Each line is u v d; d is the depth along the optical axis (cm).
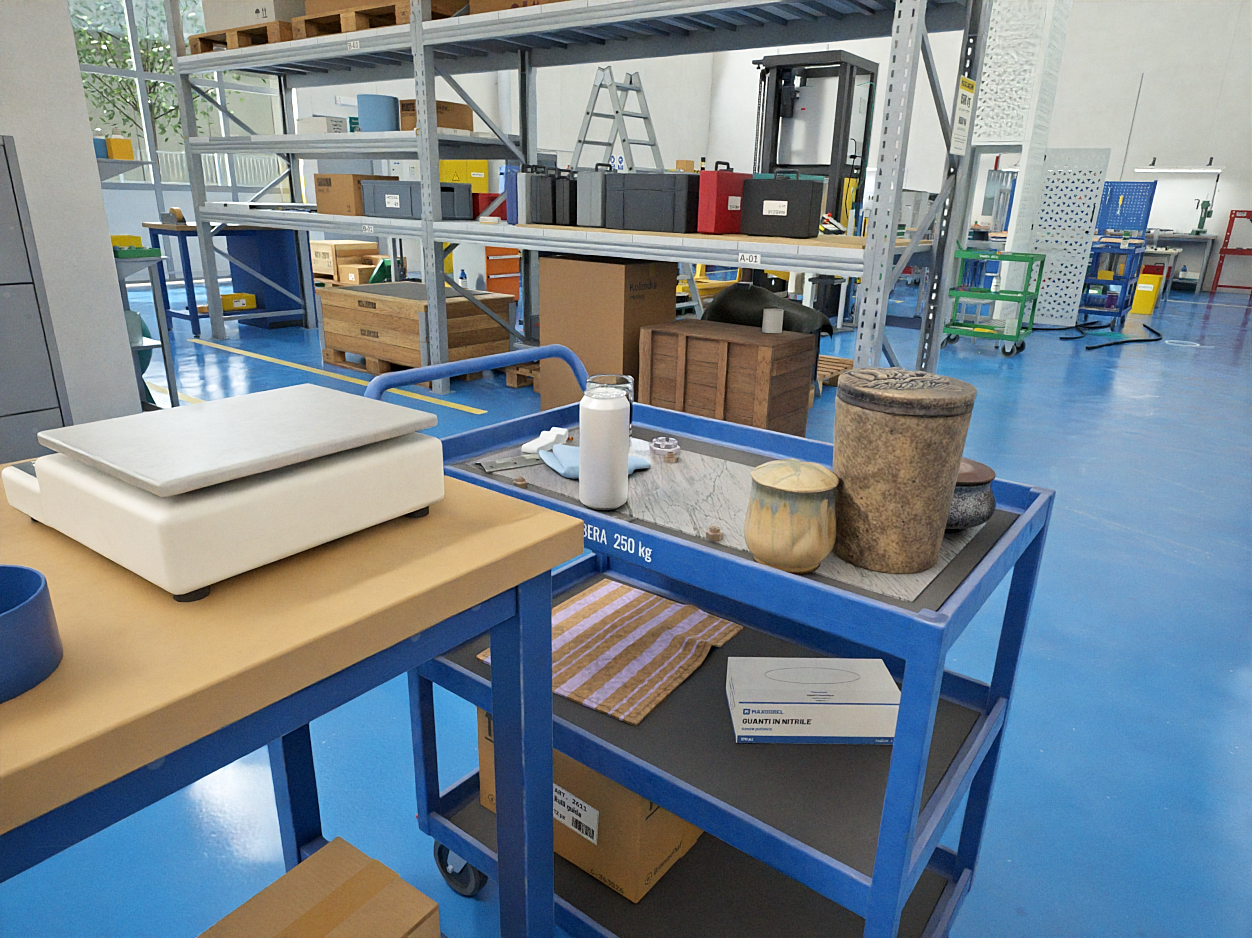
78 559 74.3
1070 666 231.4
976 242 949.6
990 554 91.4
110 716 52.7
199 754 59.8
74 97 278.4
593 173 414.3
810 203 364.8
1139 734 202.3
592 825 129.8
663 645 139.4
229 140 590.9
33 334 205.2
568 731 112.2
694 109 1782.6
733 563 88.0
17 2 261.1
